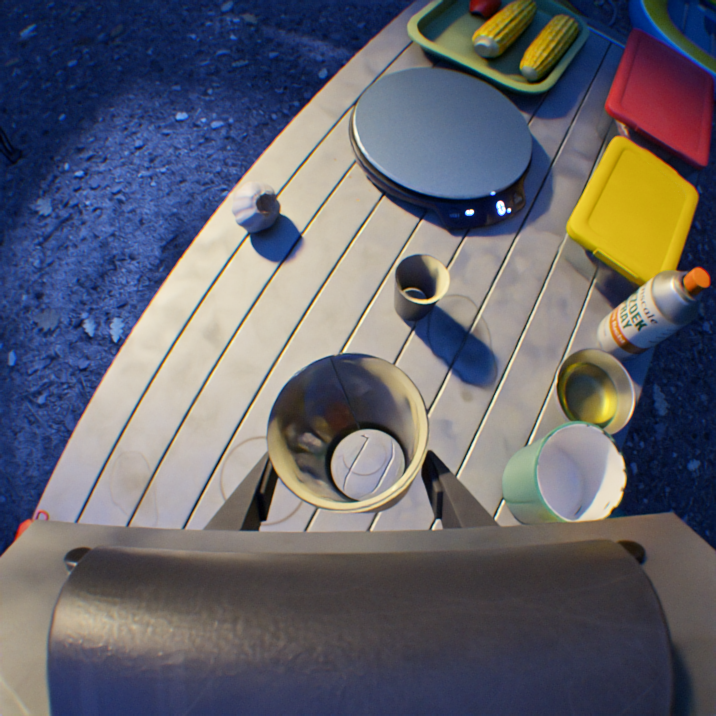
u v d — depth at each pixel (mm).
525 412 529
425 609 52
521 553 61
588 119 644
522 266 567
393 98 557
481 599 53
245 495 143
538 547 64
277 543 90
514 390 532
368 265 539
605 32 1672
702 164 579
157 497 455
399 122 549
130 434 463
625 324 502
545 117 630
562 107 641
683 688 56
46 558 77
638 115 580
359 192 557
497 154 558
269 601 51
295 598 52
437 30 640
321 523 475
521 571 57
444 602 52
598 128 642
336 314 521
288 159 555
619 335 518
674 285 434
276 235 531
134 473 456
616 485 443
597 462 476
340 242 540
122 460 457
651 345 505
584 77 668
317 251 533
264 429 486
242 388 491
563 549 62
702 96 624
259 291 515
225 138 1446
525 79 639
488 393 527
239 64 1524
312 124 571
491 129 567
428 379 521
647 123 578
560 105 641
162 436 468
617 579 55
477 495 503
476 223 559
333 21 1631
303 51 1577
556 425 531
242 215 491
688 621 69
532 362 543
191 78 1481
